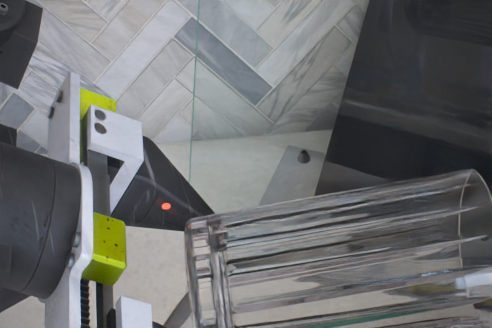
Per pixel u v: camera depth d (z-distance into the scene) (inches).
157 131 36.71
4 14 14.09
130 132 18.71
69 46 34.41
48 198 16.21
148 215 19.46
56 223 16.19
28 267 16.17
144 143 19.36
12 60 14.46
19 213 15.90
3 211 15.77
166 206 19.33
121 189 18.90
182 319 30.35
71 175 16.77
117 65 35.06
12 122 35.70
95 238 16.16
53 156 18.64
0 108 35.37
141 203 19.25
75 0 33.52
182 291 31.37
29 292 16.69
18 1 14.56
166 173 19.41
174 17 34.37
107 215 17.37
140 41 34.68
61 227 16.22
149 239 33.20
